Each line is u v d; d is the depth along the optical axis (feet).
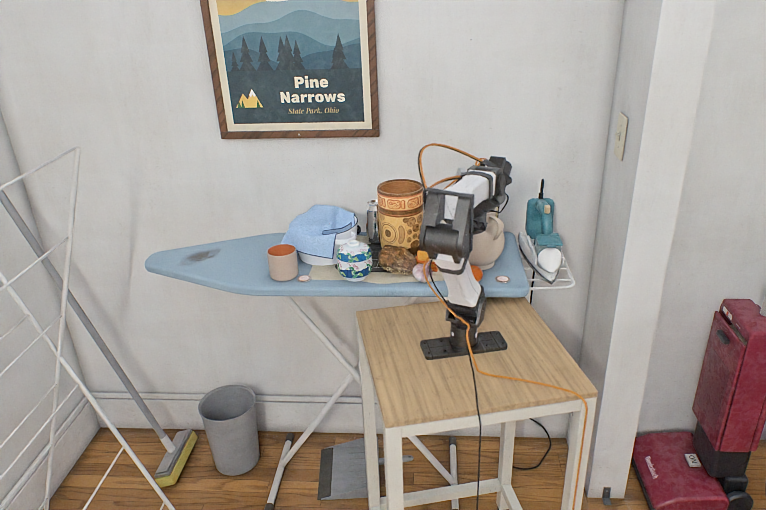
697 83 4.827
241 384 7.746
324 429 7.897
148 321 7.422
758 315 5.954
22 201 6.708
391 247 5.679
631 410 6.271
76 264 7.140
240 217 6.719
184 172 6.533
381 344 4.898
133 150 6.466
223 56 5.942
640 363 6.013
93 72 6.131
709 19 4.620
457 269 4.135
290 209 6.633
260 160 6.412
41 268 7.033
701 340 6.978
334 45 5.821
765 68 5.658
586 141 6.075
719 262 6.541
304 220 5.992
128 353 7.660
